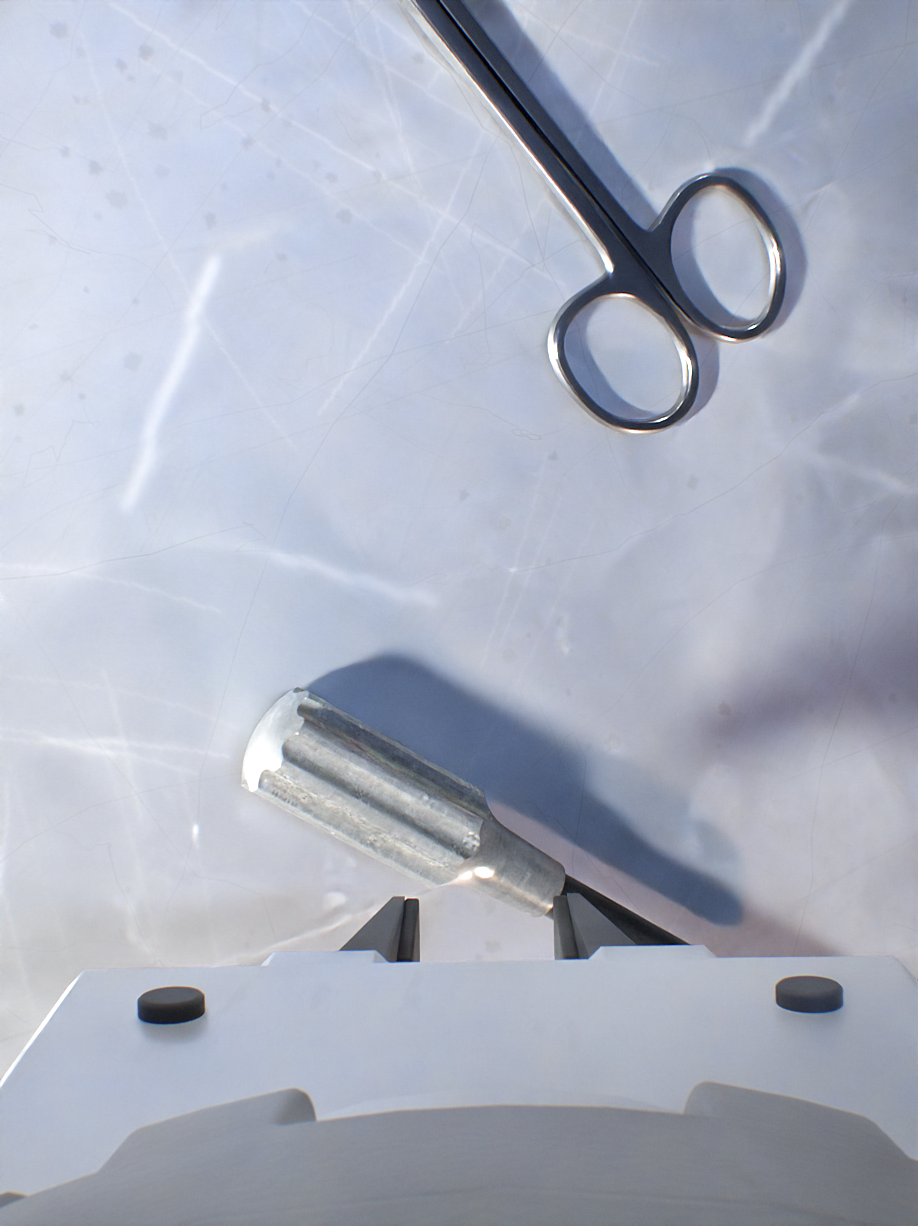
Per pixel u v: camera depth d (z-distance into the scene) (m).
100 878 0.313
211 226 0.313
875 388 0.360
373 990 0.185
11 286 0.302
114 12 0.305
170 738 0.316
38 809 0.309
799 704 0.359
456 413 0.330
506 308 0.332
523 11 0.330
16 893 0.308
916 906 0.371
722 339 0.344
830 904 0.364
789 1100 0.074
